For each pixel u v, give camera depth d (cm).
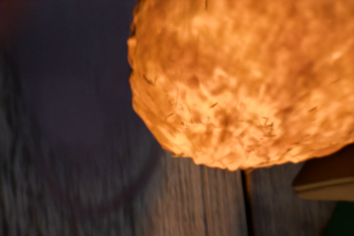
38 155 14.8
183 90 9.3
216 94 9.1
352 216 25.5
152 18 9.6
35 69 15.0
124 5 17.7
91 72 16.4
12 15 14.8
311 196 11.2
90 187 16.1
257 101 9.0
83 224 15.7
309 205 24.8
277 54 8.8
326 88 9.0
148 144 18.0
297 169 24.4
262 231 22.0
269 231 22.3
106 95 16.7
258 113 9.0
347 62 8.9
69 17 16.1
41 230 14.7
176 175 18.7
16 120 14.6
